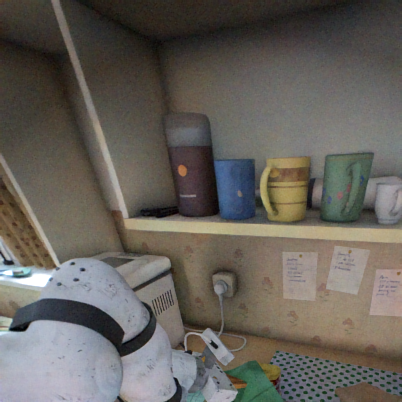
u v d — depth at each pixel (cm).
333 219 49.1
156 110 61.3
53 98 68.7
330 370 80.2
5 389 21.5
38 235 93.4
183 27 52.9
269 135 60.4
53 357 21.5
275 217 50.9
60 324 22.6
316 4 47.2
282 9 48.0
